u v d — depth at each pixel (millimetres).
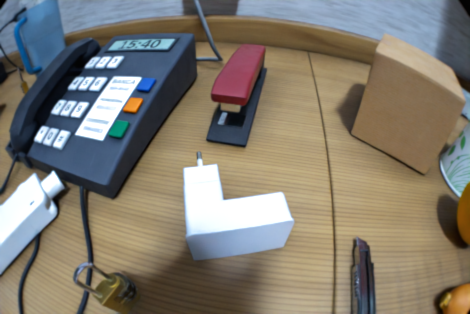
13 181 207
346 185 211
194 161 229
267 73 341
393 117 206
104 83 242
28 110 204
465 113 303
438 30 304
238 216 145
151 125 235
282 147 242
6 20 384
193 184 160
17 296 124
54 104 261
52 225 177
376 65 188
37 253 157
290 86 318
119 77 246
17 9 365
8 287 126
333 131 259
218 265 166
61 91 273
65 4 384
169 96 258
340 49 387
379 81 196
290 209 196
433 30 310
